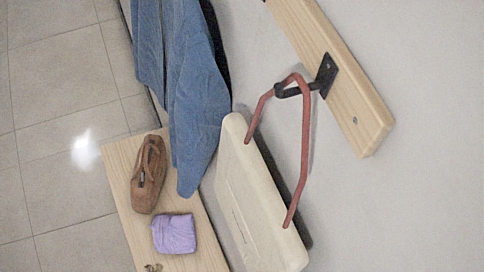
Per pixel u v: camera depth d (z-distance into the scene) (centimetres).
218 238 150.5
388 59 37.7
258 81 70.9
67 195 196.0
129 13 217.1
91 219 191.5
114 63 238.1
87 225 189.7
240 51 74.9
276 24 58.1
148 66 125.7
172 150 112.2
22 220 186.5
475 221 31.3
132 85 231.5
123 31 251.0
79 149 209.0
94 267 180.1
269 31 61.0
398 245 44.0
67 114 218.6
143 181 139.2
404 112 37.7
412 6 32.3
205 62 75.9
